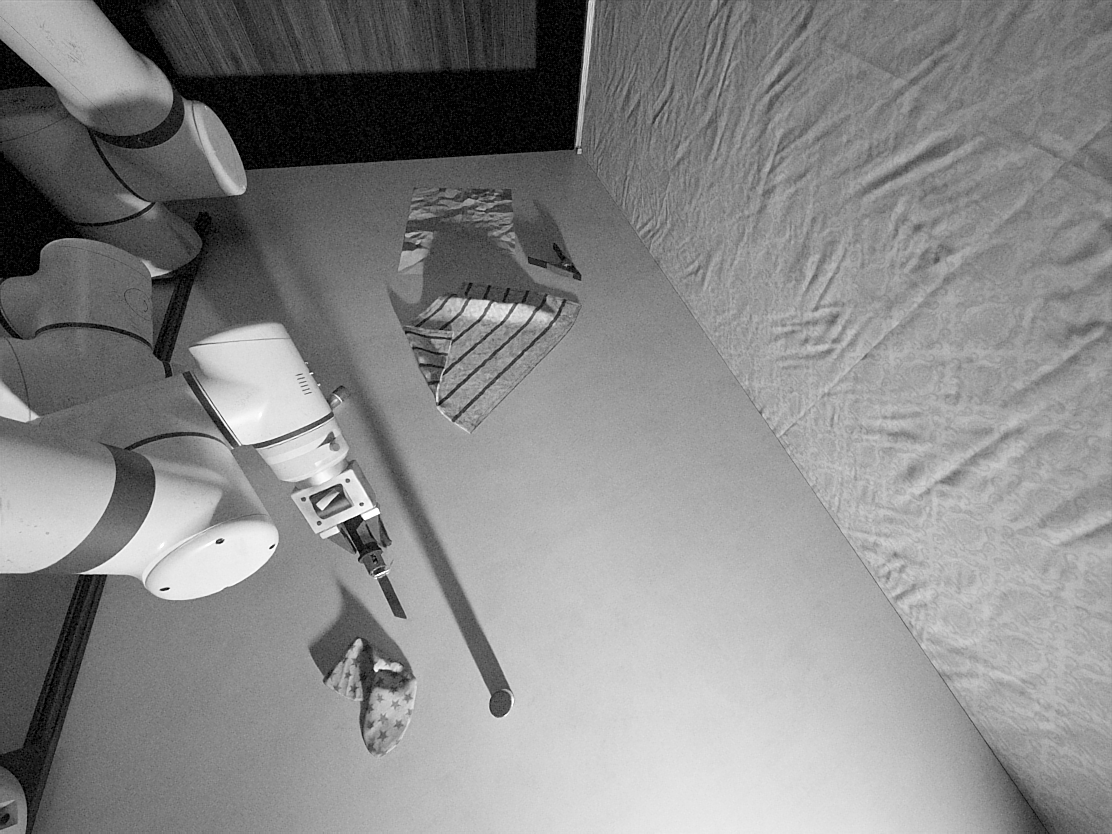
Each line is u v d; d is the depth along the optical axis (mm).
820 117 560
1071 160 353
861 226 537
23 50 531
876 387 563
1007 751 500
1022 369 413
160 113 657
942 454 501
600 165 1260
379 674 509
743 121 689
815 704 532
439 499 656
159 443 378
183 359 780
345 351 818
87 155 697
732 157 730
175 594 347
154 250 841
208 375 438
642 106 971
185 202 1069
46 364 434
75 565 279
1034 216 382
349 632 543
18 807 407
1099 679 406
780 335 709
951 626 534
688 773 484
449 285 953
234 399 441
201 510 341
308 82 1851
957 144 425
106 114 626
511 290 952
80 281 486
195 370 441
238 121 1885
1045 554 426
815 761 499
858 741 513
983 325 436
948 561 520
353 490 548
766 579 619
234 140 1936
